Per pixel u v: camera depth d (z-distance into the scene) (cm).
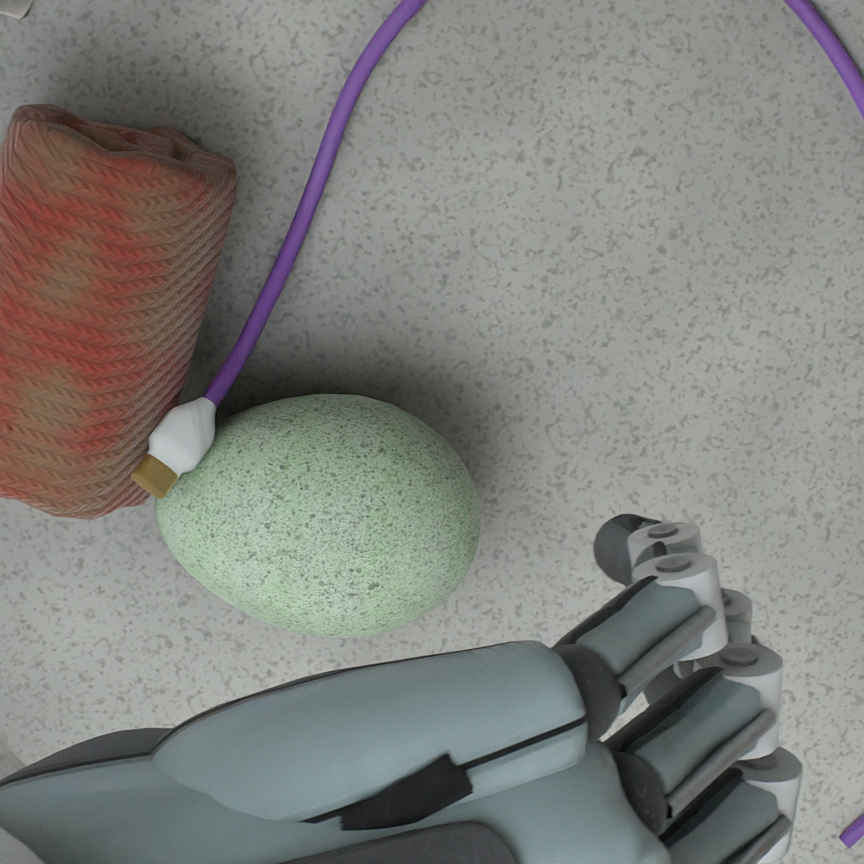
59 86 48.2
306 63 48.4
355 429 46.7
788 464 52.3
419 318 50.5
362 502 45.9
